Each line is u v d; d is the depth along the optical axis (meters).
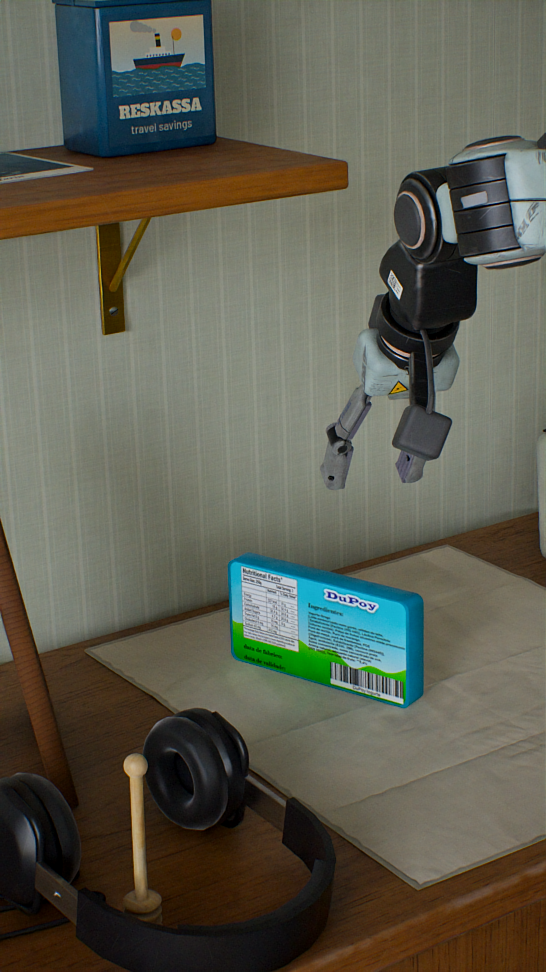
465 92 1.397
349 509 1.443
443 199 0.893
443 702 1.185
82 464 1.289
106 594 1.331
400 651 1.164
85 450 1.287
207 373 1.330
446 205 0.892
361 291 1.391
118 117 1.138
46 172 1.090
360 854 1.007
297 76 1.304
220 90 1.271
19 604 1.011
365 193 1.368
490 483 1.525
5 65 1.173
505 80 1.416
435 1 1.357
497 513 1.539
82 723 1.174
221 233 1.304
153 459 1.323
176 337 1.306
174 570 1.361
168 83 1.152
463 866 0.990
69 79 1.157
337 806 1.058
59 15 1.150
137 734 1.156
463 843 1.014
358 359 1.006
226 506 1.373
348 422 1.035
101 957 0.918
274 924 0.889
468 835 1.022
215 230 1.300
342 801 1.064
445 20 1.367
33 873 0.932
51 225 1.002
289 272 1.347
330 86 1.323
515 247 0.856
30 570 1.288
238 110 1.284
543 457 1.357
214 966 0.884
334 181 1.103
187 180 1.052
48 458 1.272
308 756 1.119
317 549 1.436
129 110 1.141
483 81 1.404
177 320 1.302
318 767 1.105
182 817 1.027
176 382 1.316
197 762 1.004
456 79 1.388
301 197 1.335
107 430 1.293
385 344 0.988
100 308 1.261
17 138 1.192
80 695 1.214
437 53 1.371
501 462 1.526
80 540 1.306
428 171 0.911
